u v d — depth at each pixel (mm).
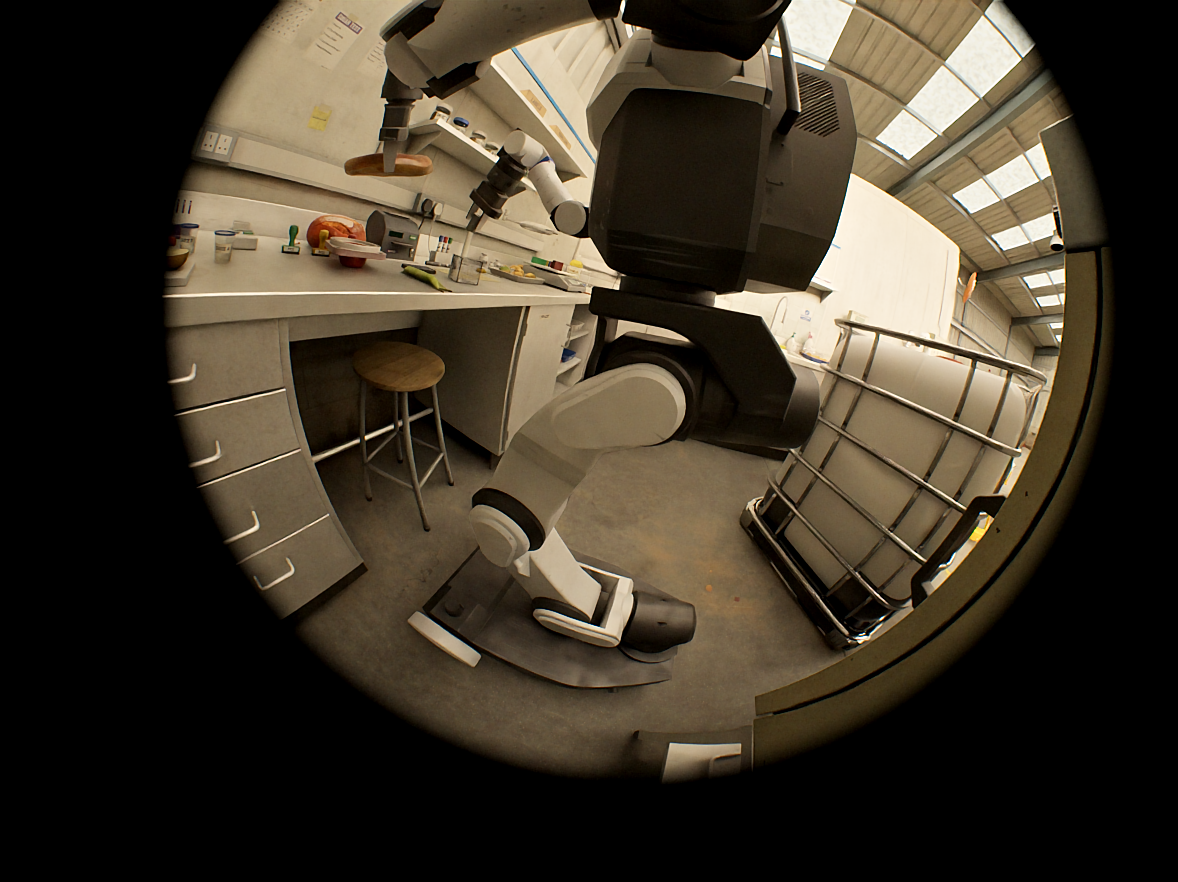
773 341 244
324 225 349
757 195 198
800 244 209
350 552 189
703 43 122
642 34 182
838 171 193
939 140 2252
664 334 1926
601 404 246
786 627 411
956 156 1963
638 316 262
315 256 314
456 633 196
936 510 307
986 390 307
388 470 666
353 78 284
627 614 337
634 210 220
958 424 357
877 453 608
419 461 822
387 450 756
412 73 136
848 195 2214
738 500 1286
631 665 246
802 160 199
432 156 815
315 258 303
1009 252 2423
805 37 2235
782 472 1036
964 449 313
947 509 268
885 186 4496
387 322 829
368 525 386
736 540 950
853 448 736
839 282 2293
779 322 2413
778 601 555
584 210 538
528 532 292
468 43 113
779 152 201
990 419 259
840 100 184
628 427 243
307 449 182
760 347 246
